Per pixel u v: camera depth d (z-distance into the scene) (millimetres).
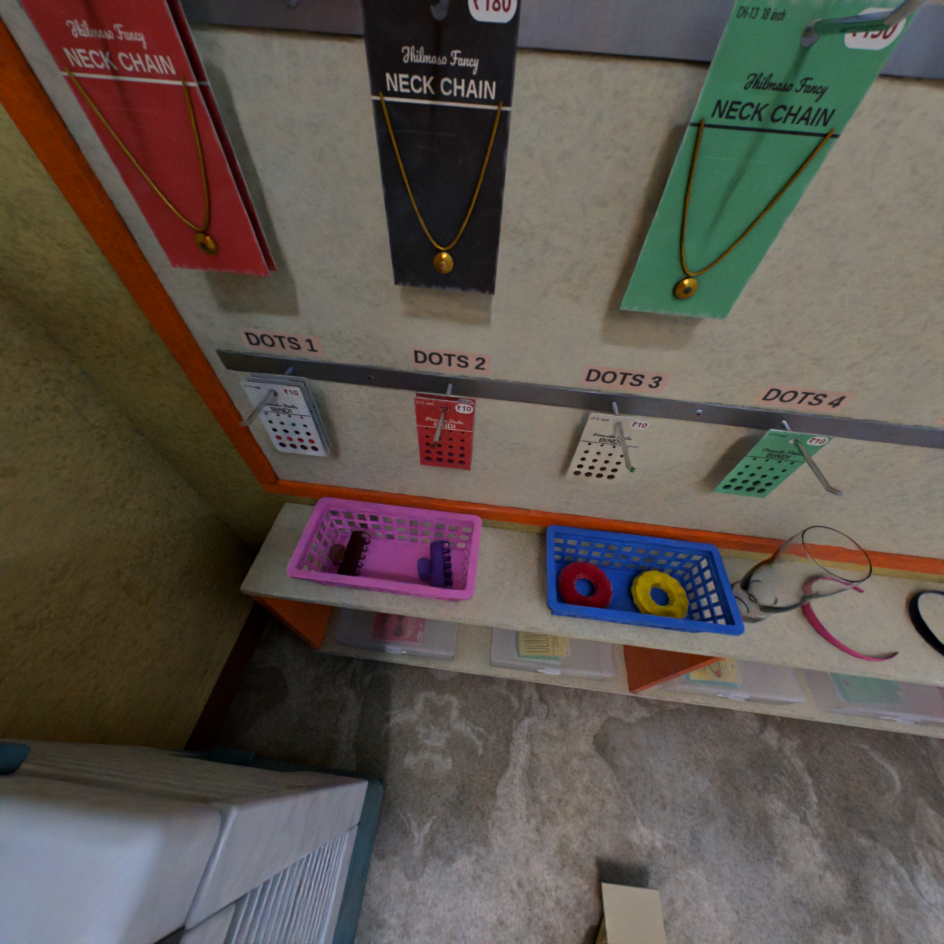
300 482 585
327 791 386
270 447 525
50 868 155
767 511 509
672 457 449
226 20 212
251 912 260
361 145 251
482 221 250
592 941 660
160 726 660
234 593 822
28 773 249
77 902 150
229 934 241
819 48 175
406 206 248
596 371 367
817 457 422
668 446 436
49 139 261
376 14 184
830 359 331
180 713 704
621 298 310
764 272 283
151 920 165
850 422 377
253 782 354
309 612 784
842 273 278
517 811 763
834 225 256
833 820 776
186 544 670
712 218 232
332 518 599
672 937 667
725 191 221
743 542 558
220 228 265
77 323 413
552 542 550
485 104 205
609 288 305
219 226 264
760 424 392
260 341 385
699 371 355
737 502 501
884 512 483
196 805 204
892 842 759
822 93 186
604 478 438
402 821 745
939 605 600
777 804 788
